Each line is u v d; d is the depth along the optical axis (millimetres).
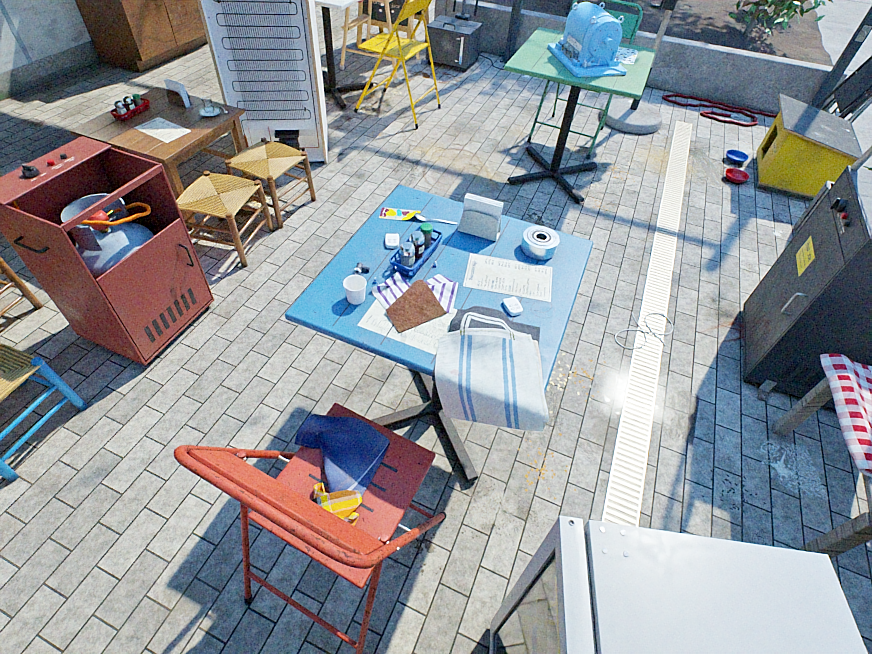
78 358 2046
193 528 1613
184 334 2161
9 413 1860
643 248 2737
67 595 1466
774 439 1950
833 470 1871
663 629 735
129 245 1821
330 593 1505
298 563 1557
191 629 1424
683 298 2478
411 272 1420
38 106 3495
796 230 2921
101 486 1691
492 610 1495
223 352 2105
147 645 1393
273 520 836
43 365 1678
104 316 1822
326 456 1299
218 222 2705
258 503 850
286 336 2182
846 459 1906
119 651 1380
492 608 1499
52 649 1376
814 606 766
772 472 1853
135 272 1804
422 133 3508
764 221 2975
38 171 1651
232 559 1556
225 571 1531
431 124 3608
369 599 1133
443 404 1224
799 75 3797
